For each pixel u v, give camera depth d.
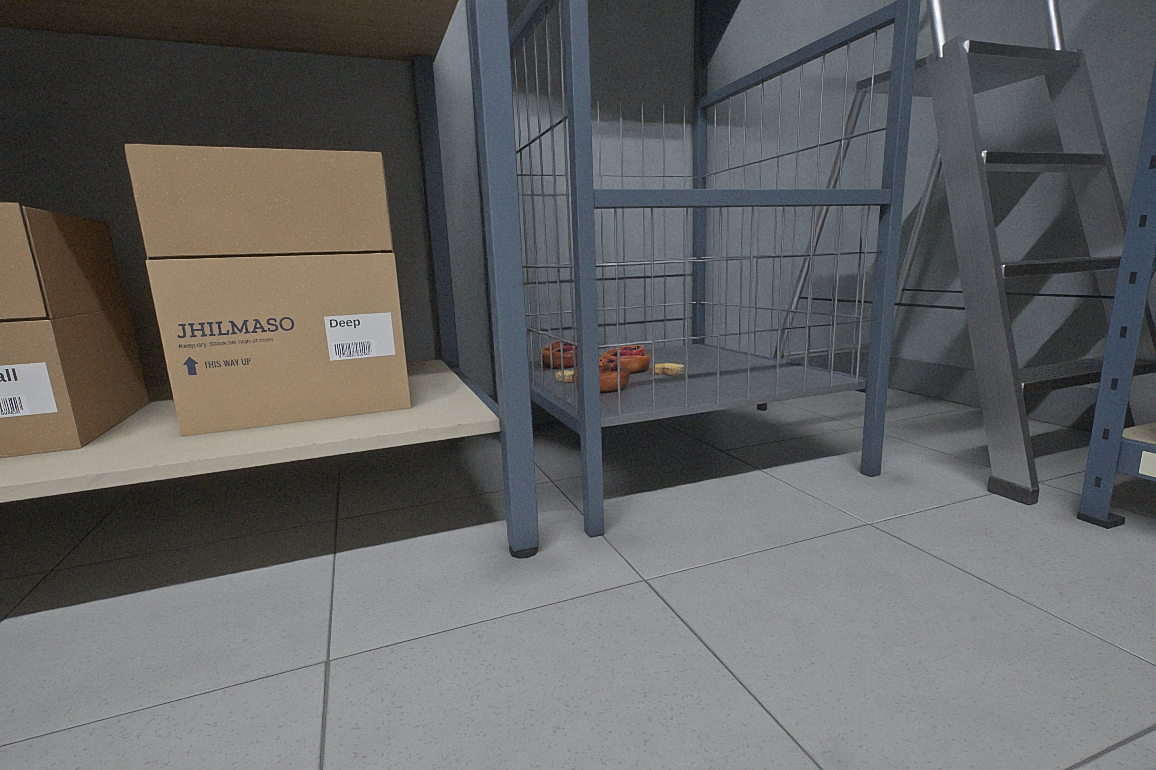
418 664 0.642
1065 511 0.943
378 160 0.835
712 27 1.419
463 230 1.388
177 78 1.142
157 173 0.745
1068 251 1.323
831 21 1.634
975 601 0.716
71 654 0.687
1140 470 0.838
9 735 0.570
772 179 1.665
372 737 0.546
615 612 0.720
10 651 0.698
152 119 1.141
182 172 0.754
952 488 1.047
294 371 0.847
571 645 0.662
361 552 0.899
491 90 0.718
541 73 1.383
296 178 0.802
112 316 0.922
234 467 0.725
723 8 1.373
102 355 0.870
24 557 0.932
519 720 0.558
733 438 1.377
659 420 1.557
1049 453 1.201
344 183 0.825
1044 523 0.906
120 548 0.948
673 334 1.648
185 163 0.753
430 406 0.925
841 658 0.625
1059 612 0.690
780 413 1.574
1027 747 0.509
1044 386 1.003
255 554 0.908
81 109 1.101
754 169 1.638
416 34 1.128
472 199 1.382
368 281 0.861
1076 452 1.201
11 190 1.089
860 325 1.043
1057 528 0.889
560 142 1.430
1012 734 0.522
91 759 0.537
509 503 0.843
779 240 1.714
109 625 0.740
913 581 0.763
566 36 0.770
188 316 0.786
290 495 1.139
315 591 0.796
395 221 1.331
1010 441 0.989
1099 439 0.877
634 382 1.159
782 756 0.507
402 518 1.014
